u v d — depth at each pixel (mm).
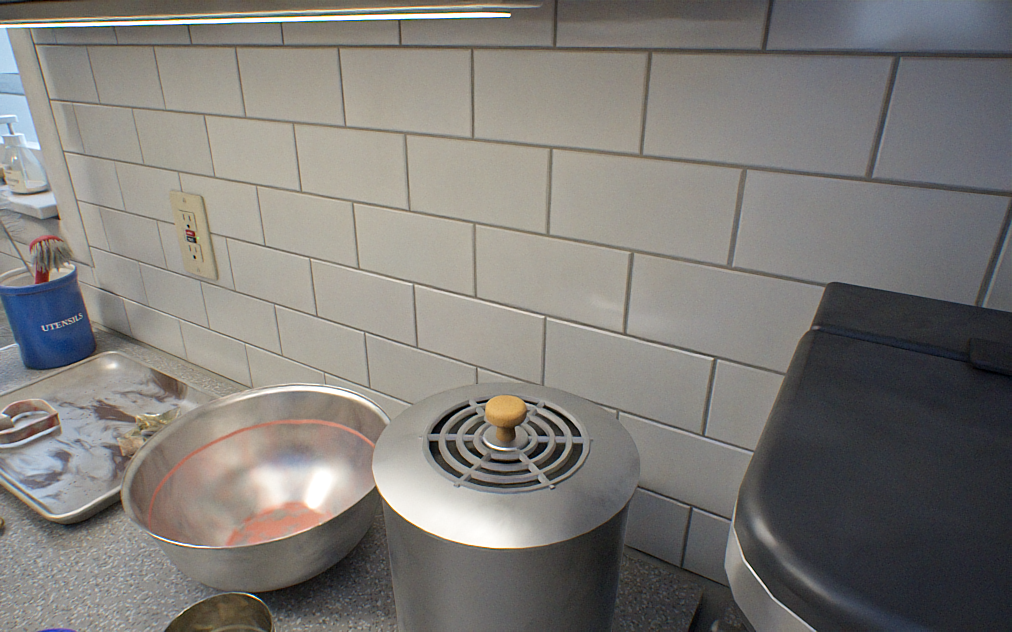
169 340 975
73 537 633
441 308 642
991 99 356
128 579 584
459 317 633
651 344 528
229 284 832
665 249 492
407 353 692
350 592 571
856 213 412
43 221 1067
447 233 604
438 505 381
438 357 668
